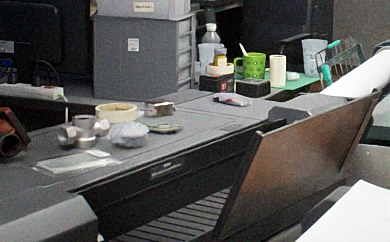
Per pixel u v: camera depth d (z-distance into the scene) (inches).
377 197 71.59
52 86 137.63
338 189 74.31
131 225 77.91
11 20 142.47
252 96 140.29
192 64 140.08
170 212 82.04
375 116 111.87
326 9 305.63
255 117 93.75
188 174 83.62
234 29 302.71
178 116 93.44
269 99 141.45
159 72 135.04
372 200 70.85
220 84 136.17
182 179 82.96
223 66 137.86
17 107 143.77
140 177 78.26
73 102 135.35
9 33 142.86
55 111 141.73
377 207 69.66
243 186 75.68
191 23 138.94
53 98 136.39
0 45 143.62
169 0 133.33
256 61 149.73
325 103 94.38
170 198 81.85
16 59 143.05
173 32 133.81
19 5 141.76
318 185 89.66
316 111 92.21
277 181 80.93
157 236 76.72
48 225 62.90
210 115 94.04
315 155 85.11
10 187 71.91
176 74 134.59
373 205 69.93
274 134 75.48
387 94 135.32
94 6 224.85
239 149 89.97
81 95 139.63
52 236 62.54
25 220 62.03
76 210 65.18
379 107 117.62
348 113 86.53
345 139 89.34
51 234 62.59
